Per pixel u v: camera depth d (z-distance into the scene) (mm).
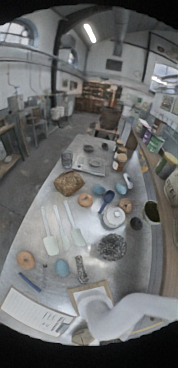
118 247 363
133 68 4160
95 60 4328
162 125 428
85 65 4683
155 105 2582
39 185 1655
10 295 133
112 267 323
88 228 454
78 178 576
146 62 3331
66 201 537
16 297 138
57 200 543
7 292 140
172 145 1773
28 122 2082
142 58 3250
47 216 471
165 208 271
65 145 2623
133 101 6102
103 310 97
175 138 1659
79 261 320
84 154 870
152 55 2694
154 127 470
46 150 2390
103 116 2006
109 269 317
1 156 1678
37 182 1693
